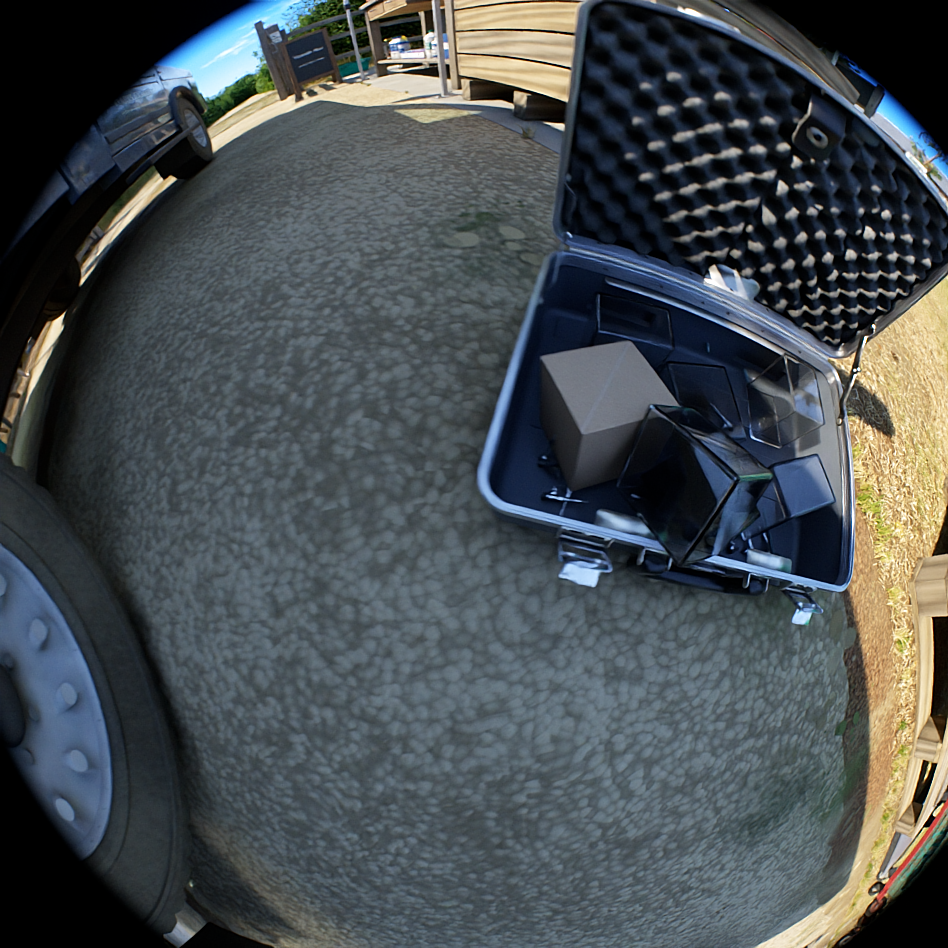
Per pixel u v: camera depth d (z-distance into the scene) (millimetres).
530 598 366
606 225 311
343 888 257
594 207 291
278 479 392
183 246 555
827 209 141
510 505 273
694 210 233
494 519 383
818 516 336
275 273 477
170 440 407
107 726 157
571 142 211
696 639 354
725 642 352
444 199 510
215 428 409
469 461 396
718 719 330
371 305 447
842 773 278
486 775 321
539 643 356
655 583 368
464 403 411
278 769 309
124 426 421
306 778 310
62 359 525
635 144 190
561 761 325
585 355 307
